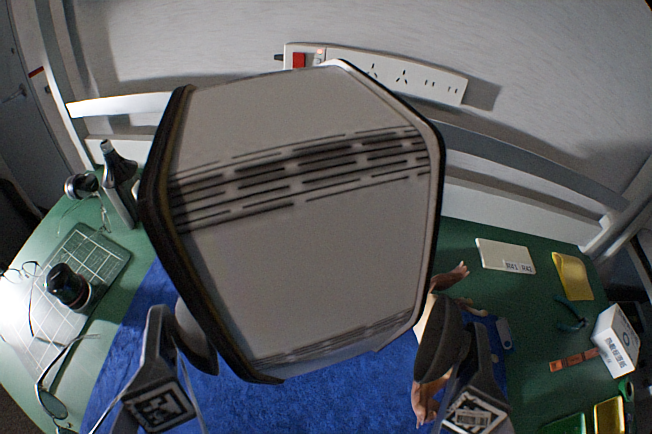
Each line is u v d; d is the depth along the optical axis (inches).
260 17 12.55
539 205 15.91
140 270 13.82
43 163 26.22
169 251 2.09
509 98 13.29
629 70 7.24
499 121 14.77
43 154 24.56
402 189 2.70
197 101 3.33
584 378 9.53
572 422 7.57
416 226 3.02
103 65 14.88
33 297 10.41
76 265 12.99
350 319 3.46
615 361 8.90
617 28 5.83
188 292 2.34
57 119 19.46
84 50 13.48
